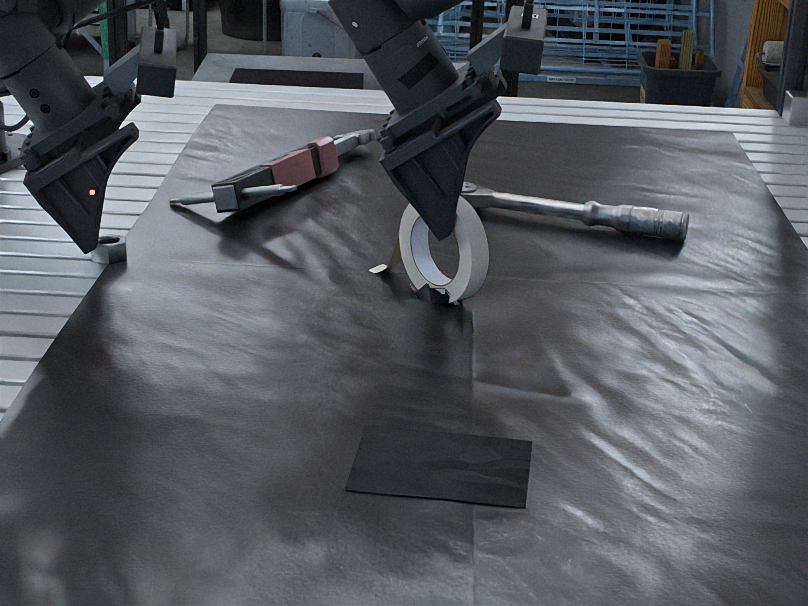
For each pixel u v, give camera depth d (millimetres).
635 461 922
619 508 865
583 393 1014
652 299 1185
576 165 1546
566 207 1348
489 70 1079
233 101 1749
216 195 1325
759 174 1545
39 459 893
